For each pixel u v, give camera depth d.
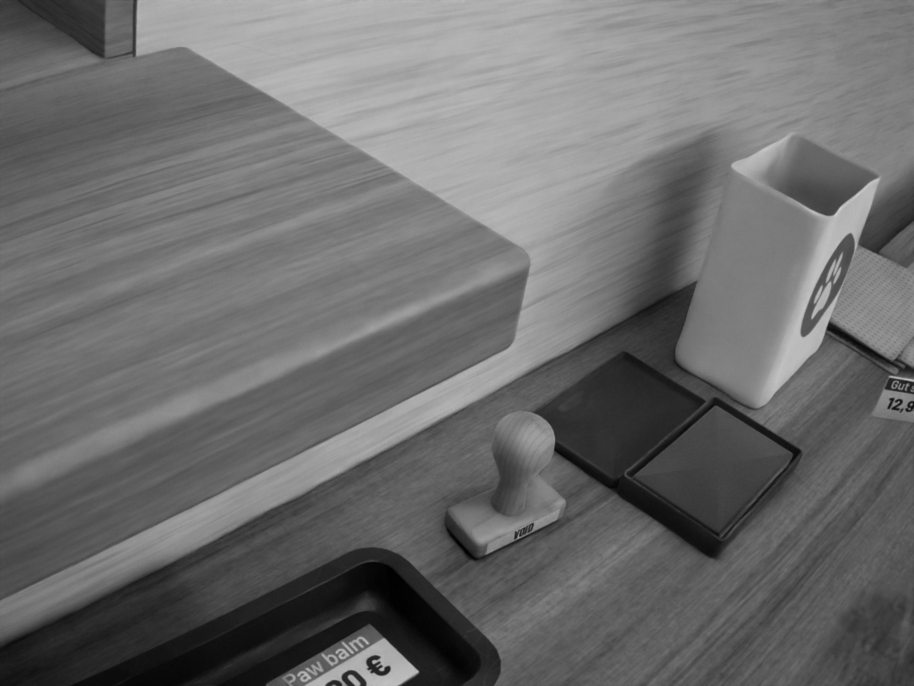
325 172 0.258
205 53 0.339
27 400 0.171
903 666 0.458
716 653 0.463
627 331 0.688
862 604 0.497
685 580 0.503
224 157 0.258
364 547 0.497
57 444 0.163
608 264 0.644
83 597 0.437
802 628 0.480
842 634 0.478
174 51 0.320
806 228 0.555
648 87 0.569
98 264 0.210
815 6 0.687
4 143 0.253
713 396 0.639
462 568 0.494
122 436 0.170
